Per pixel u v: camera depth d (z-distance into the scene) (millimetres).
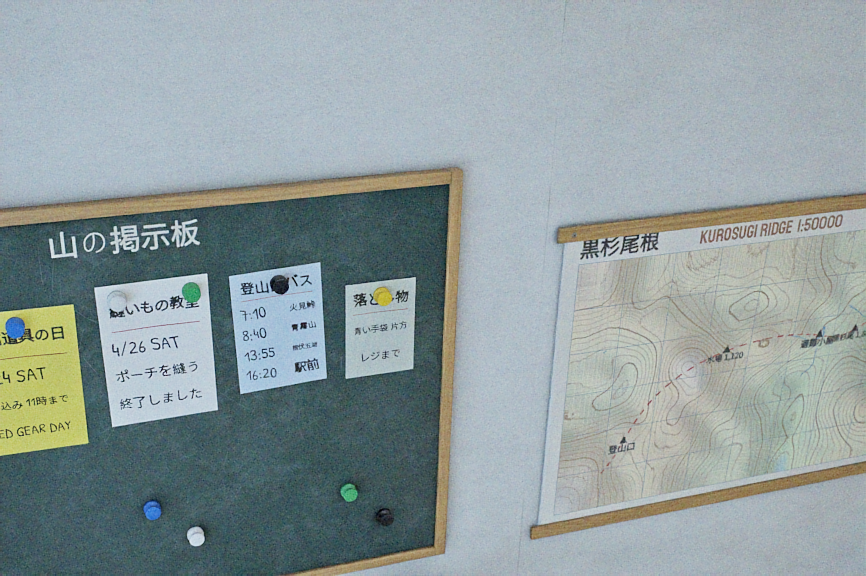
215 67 1358
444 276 1577
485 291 1627
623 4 1498
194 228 1425
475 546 1841
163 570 1643
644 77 1557
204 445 1572
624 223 1639
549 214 1605
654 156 1620
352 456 1663
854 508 2111
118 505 1569
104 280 1417
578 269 1658
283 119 1415
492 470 1781
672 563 2014
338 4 1373
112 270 1415
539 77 1505
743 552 2063
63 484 1526
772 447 1959
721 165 1665
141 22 1308
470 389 1696
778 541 2081
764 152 1680
